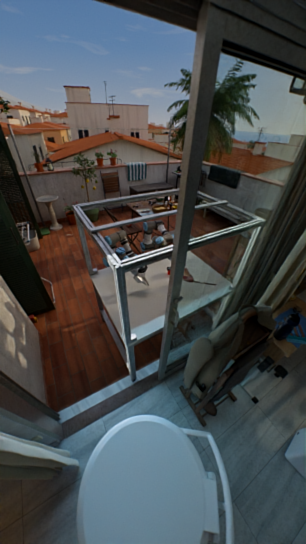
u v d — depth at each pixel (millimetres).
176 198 3141
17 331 1373
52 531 980
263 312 941
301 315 1337
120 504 551
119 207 4635
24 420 886
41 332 1986
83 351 1847
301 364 1800
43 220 3927
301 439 1224
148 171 4464
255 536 990
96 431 1355
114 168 4037
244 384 1607
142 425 718
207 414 1466
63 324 2080
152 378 1671
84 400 1512
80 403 1493
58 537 965
